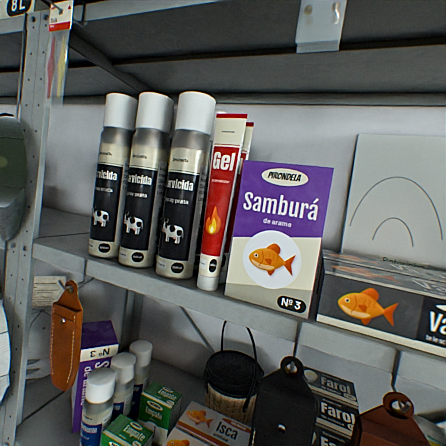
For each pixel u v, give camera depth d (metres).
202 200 0.438
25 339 0.569
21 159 0.467
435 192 0.566
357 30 0.429
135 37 0.543
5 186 0.467
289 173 0.350
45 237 0.583
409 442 0.262
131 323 0.918
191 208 0.419
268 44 0.503
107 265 0.450
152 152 0.439
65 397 0.674
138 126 0.442
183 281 0.423
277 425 0.303
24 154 0.471
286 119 0.721
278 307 0.357
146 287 0.421
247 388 0.592
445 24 0.390
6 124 0.469
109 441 0.473
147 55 0.612
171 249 0.419
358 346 0.310
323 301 0.337
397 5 0.368
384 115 0.635
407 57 0.460
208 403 0.628
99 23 0.511
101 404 0.498
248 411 0.608
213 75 0.669
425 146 0.594
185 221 0.417
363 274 0.360
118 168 0.472
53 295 0.970
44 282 0.962
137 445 0.466
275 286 0.358
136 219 0.444
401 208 0.580
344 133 0.669
